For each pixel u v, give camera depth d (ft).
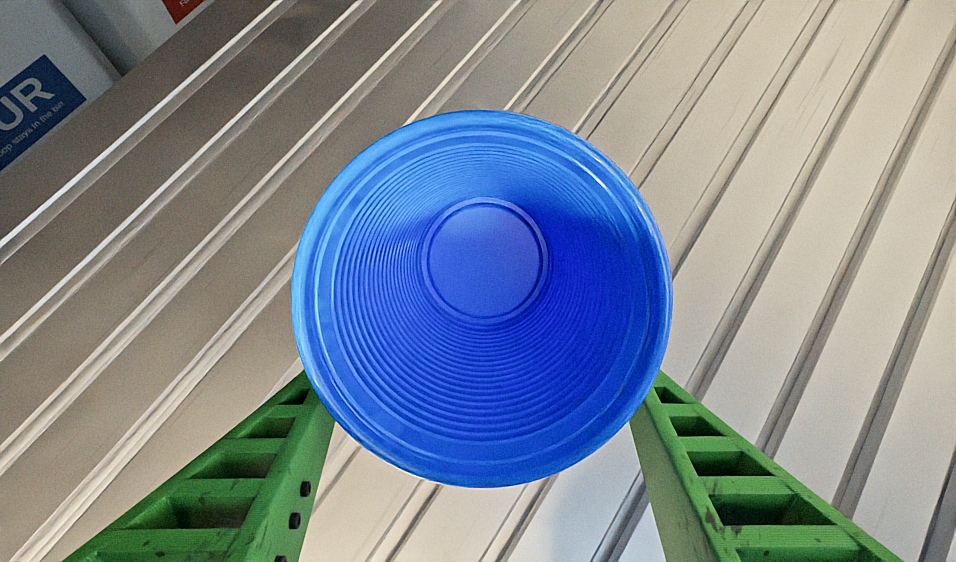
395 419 0.382
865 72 1.280
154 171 1.054
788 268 1.045
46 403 0.897
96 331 0.939
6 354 0.951
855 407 0.956
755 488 0.291
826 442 0.932
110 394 0.904
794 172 1.124
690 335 0.988
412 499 0.906
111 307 0.955
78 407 0.894
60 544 0.824
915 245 1.077
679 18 1.259
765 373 0.970
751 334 0.995
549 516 0.870
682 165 1.116
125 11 2.111
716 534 0.262
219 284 0.980
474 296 0.613
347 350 0.385
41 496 0.846
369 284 0.449
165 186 1.047
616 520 0.910
